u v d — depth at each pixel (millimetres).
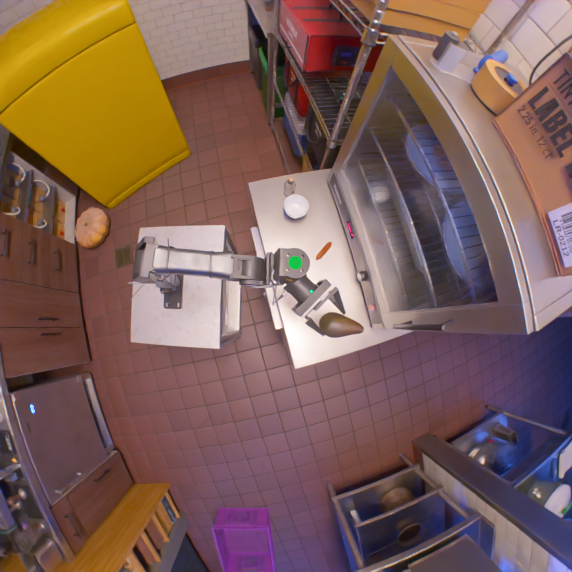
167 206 1737
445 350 1738
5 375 725
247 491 1516
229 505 1488
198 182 1774
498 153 270
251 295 1699
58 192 1433
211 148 1818
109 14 542
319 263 867
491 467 1375
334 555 1455
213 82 1919
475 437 1427
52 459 819
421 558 657
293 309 593
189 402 1582
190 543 1400
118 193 1607
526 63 338
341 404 1645
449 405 1686
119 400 1539
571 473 779
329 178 860
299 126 1368
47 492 689
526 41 305
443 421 1667
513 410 1714
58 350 1169
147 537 939
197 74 1820
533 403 1736
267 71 1339
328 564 1437
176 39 1365
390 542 983
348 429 1625
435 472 1294
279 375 1646
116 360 1576
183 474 1500
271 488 1531
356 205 723
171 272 499
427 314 493
